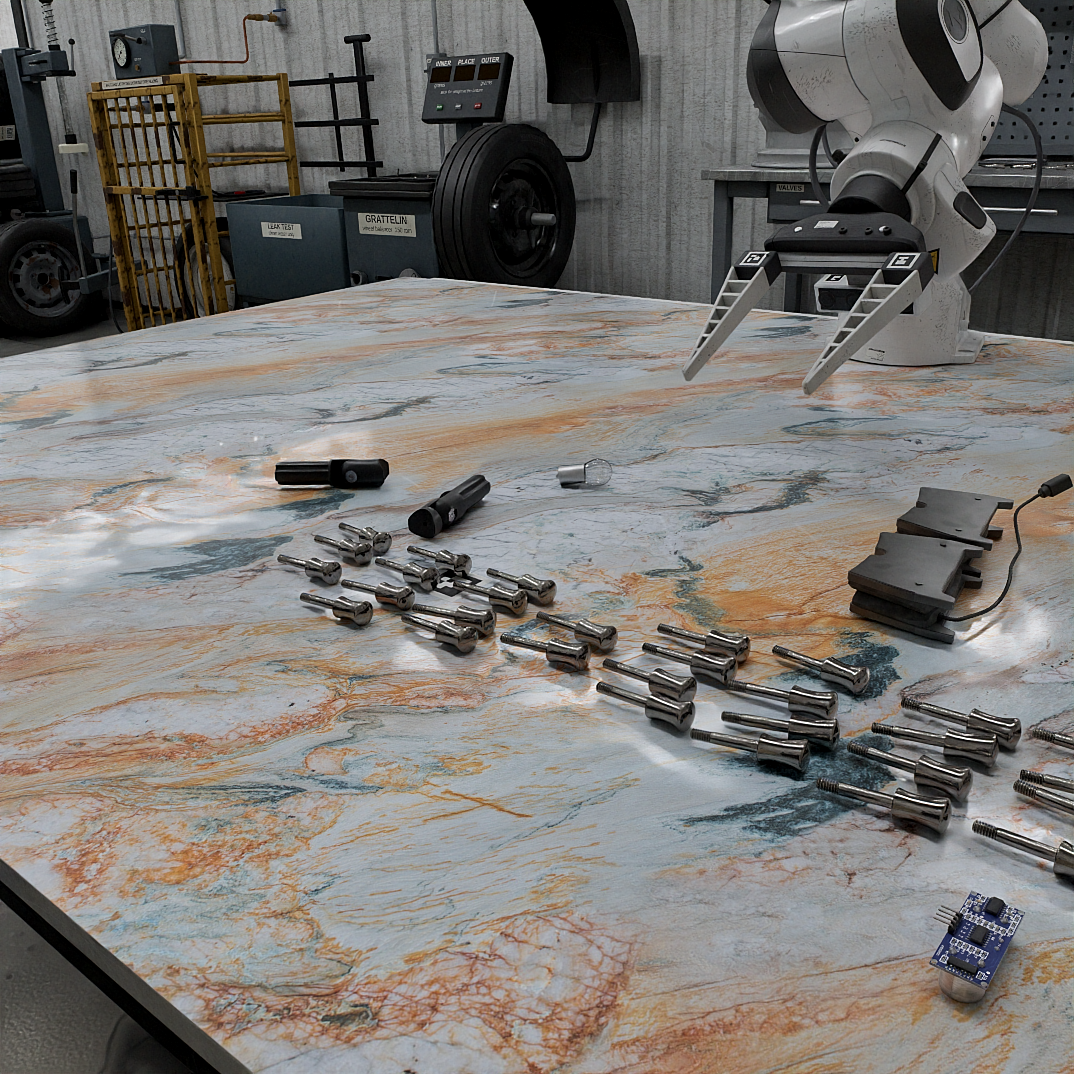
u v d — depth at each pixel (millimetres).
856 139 1165
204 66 5208
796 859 429
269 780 492
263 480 899
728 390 1129
